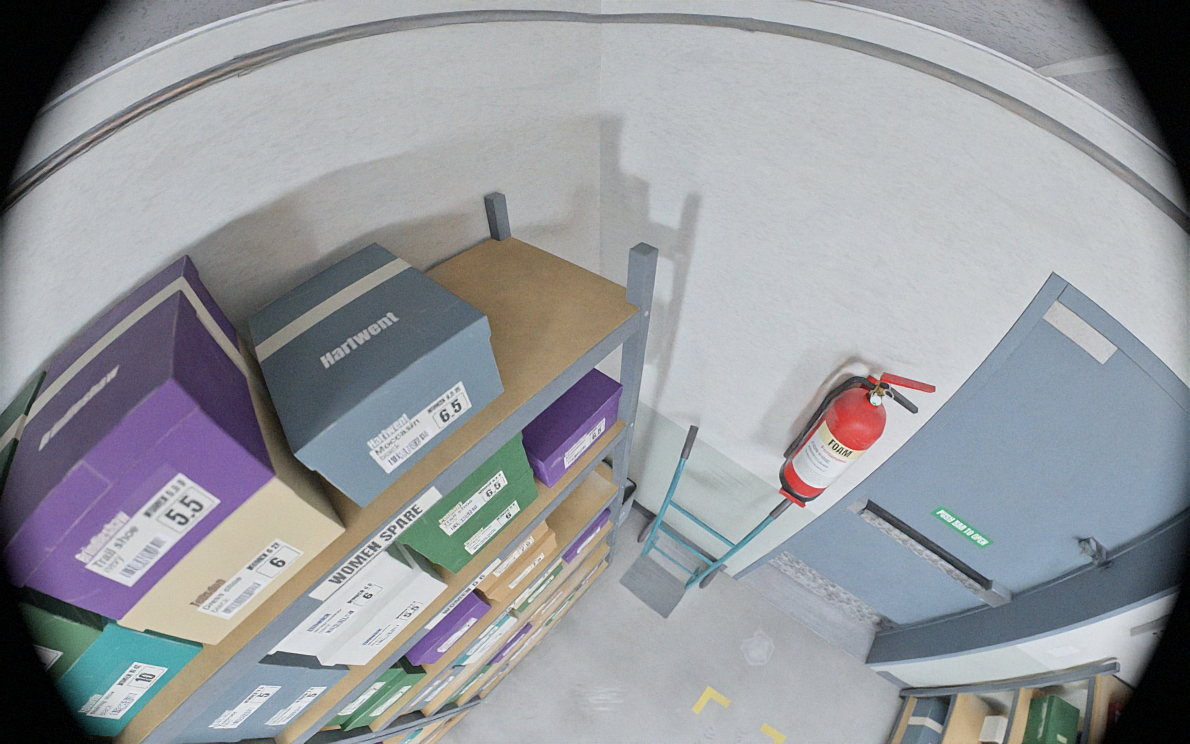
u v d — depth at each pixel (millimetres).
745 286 879
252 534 244
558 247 999
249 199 373
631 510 2262
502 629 1074
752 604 1838
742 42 515
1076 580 557
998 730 709
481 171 681
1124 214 204
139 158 215
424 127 535
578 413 715
